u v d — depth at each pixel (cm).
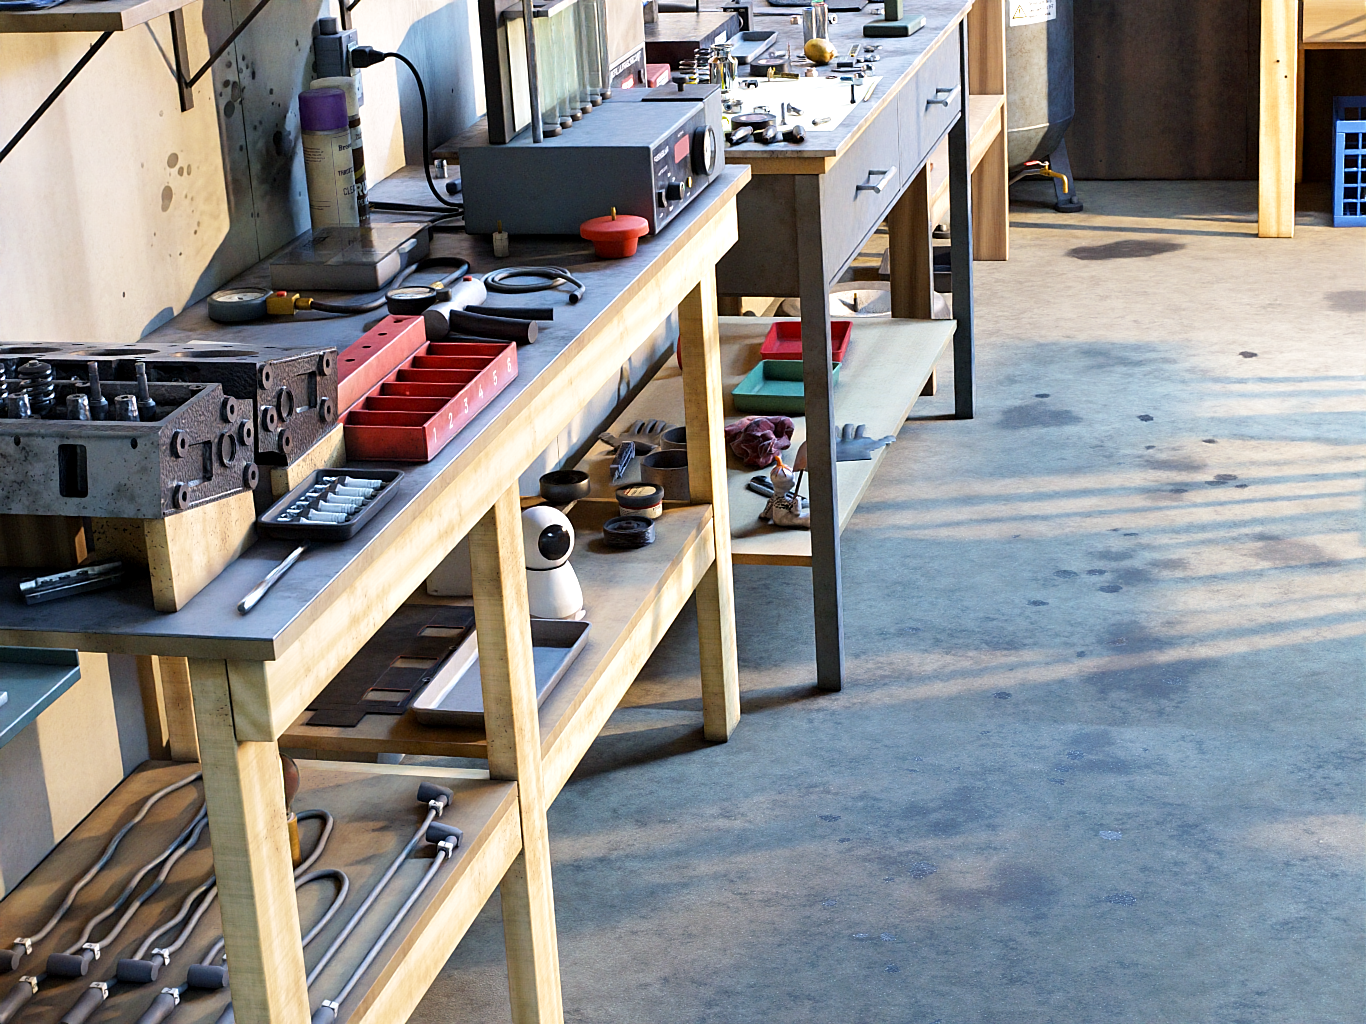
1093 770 408.0
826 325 421.2
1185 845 383.3
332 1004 271.6
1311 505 510.6
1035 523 510.3
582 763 421.2
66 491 242.5
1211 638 453.2
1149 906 367.1
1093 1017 340.8
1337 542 491.6
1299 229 706.0
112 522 252.1
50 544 254.5
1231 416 563.6
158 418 249.6
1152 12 750.9
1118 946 357.3
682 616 476.5
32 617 243.7
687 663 456.4
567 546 366.2
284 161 372.6
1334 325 621.6
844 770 413.2
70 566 254.9
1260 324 625.9
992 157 685.1
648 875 384.4
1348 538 493.2
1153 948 356.3
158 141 334.6
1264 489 520.5
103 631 239.6
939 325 561.4
